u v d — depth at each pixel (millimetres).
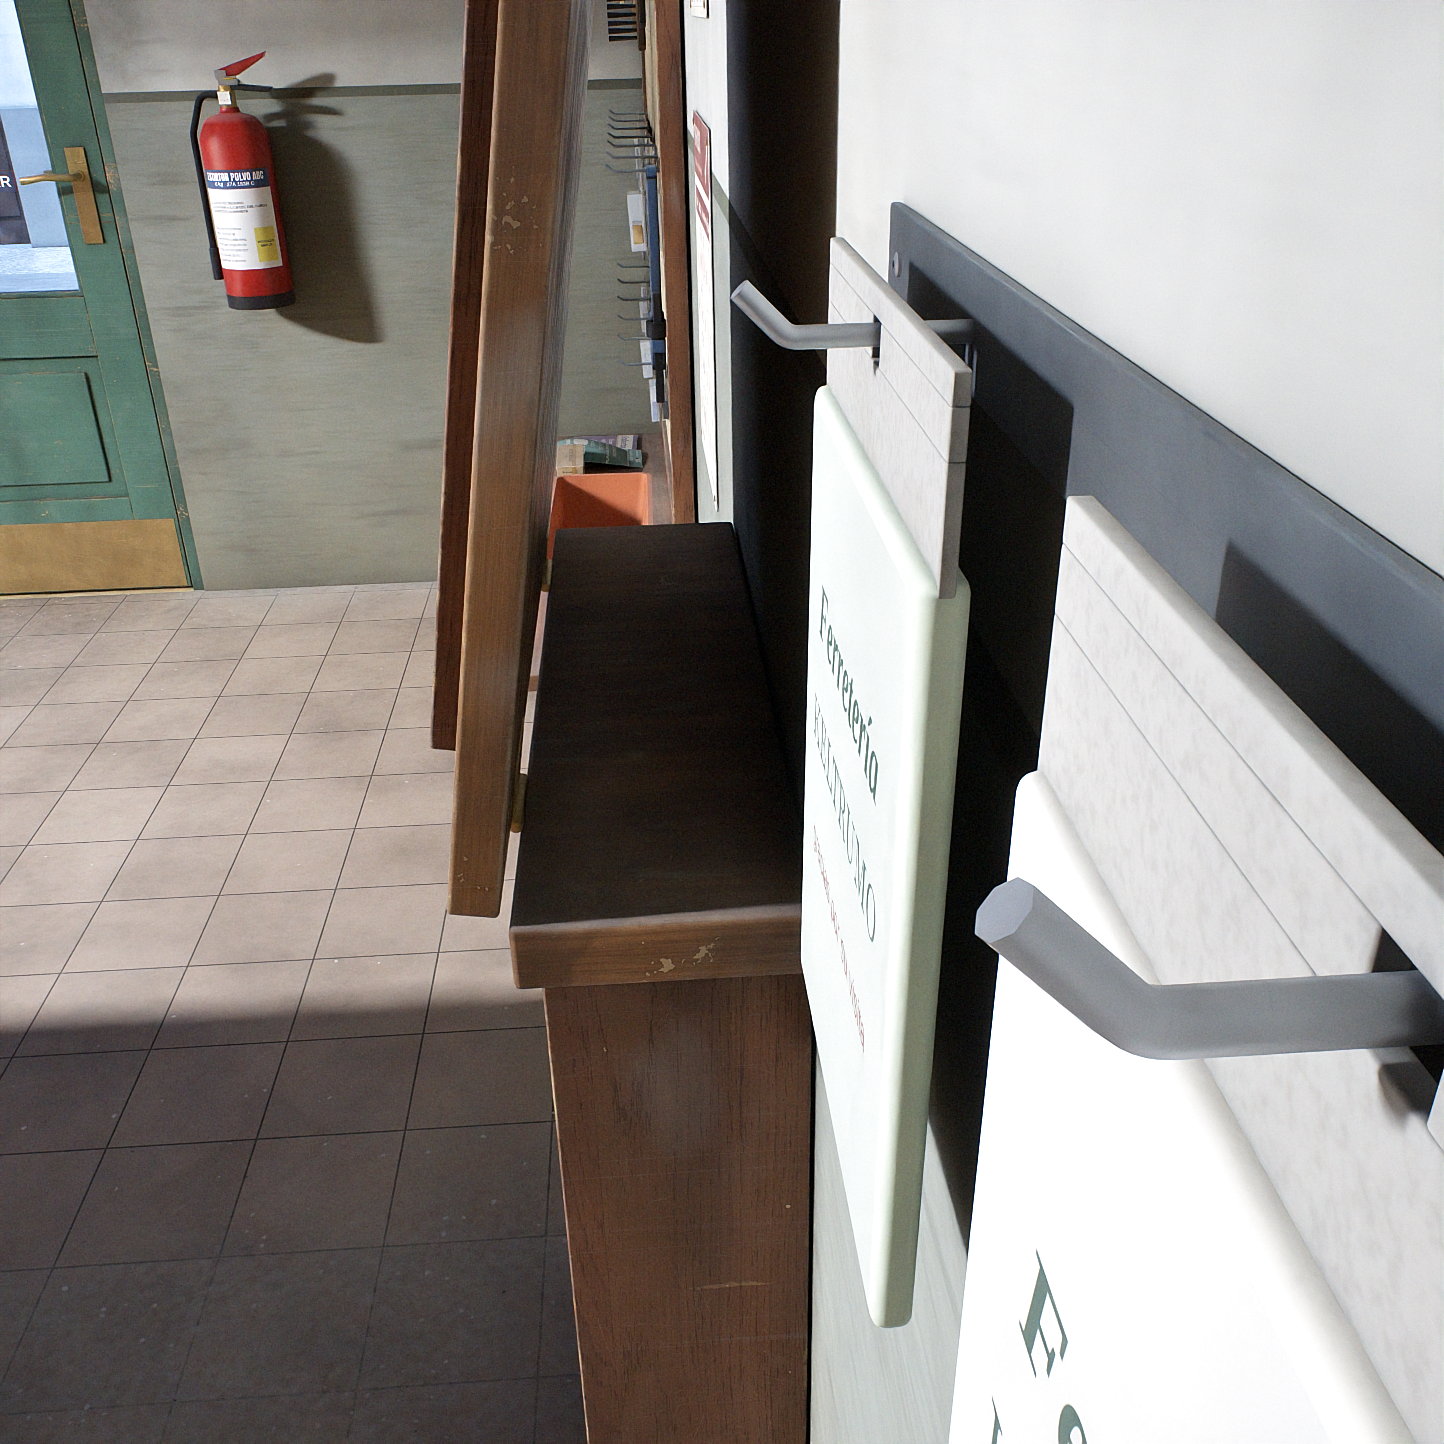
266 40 3086
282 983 2182
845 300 389
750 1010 806
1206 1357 146
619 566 1207
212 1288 1662
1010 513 334
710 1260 898
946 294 371
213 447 3495
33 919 2351
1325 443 179
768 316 337
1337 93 172
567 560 1223
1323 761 127
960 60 361
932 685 294
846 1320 742
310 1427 1496
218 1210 1771
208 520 3581
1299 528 178
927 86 402
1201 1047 110
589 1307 911
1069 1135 192
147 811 2662
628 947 743
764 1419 974
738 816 833
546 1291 1648
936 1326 482
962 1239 431
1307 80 179
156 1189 1805
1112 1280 176
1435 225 153
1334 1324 125
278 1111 1928
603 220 3305
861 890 372
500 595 650
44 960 2248
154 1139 1885
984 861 378
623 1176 860
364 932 2297
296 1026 2088
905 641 297
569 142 713
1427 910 109
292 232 3274
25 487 3538
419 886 2414
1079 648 194
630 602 1134
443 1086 1965
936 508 282
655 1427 971
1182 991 111
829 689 421
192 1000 2149
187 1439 1487
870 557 338
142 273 3295
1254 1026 110
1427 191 154
